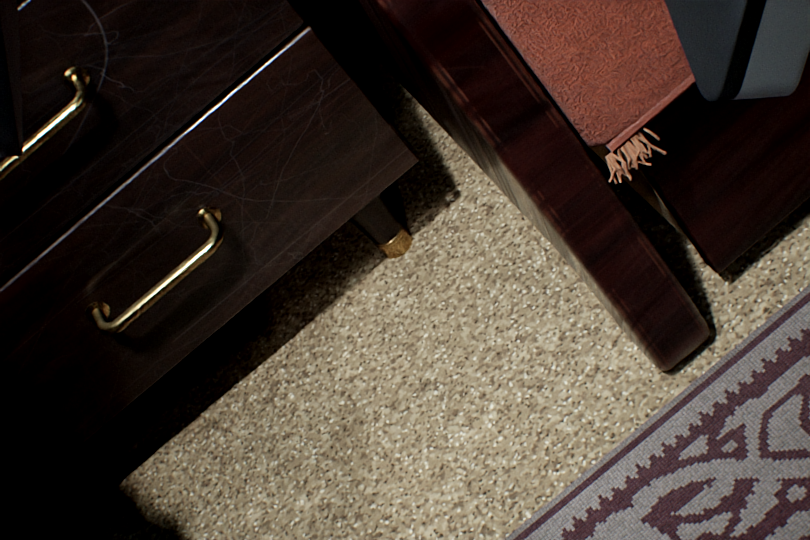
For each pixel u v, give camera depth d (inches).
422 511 49.67
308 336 57.33
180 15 47.90
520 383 50.74
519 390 50.58
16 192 48.61
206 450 56.54
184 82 48.96
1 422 52.12
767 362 45.90
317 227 53.06
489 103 39.92
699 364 47.48
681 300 45.52
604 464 46.81
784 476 43.33
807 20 5.41
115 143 49.06
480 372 51.92
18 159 46.54
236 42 48.97
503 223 55.56
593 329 50.49
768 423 44.64
